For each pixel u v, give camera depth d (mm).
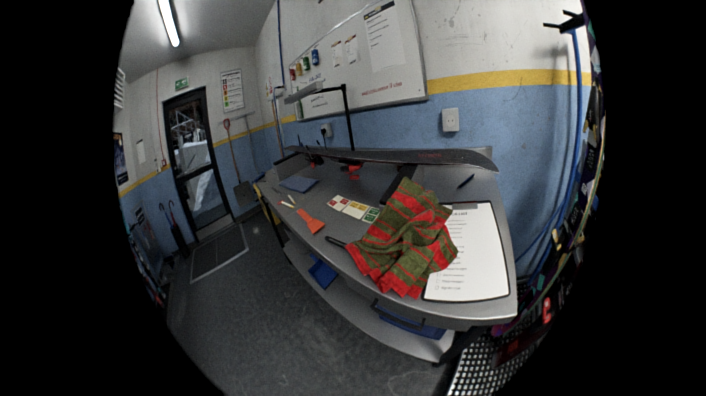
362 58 846
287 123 1667
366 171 861
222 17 1088
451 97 602
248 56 2144
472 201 371
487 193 381
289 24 1301
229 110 1878
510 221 433
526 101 343
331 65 1011
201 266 726
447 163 432
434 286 214
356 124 995
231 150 1859
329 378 275
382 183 700
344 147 1098
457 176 555
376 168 867
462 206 382
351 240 419
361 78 879
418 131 742
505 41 366
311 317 713
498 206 304
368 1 750
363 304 669
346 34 878
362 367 357
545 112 262
